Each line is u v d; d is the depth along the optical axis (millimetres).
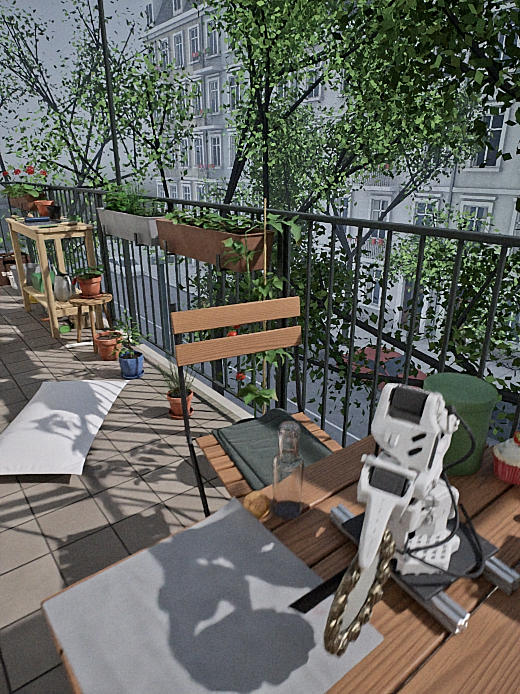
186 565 574
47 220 3554
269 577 558
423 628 498
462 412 701
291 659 465
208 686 441
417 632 494
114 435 2186
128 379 2755
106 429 2235
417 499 500
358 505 678
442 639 491
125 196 2738
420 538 565
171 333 2802
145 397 2545
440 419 471
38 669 1170
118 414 2370
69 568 1463
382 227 1410
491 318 1223
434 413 448
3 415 2358
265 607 520
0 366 2932
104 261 3398
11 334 3488
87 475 1903
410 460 437
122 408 2429
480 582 553
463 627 491
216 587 544
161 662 462
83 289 3060
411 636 489
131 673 452
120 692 436
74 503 1745
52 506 1729
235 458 1232
